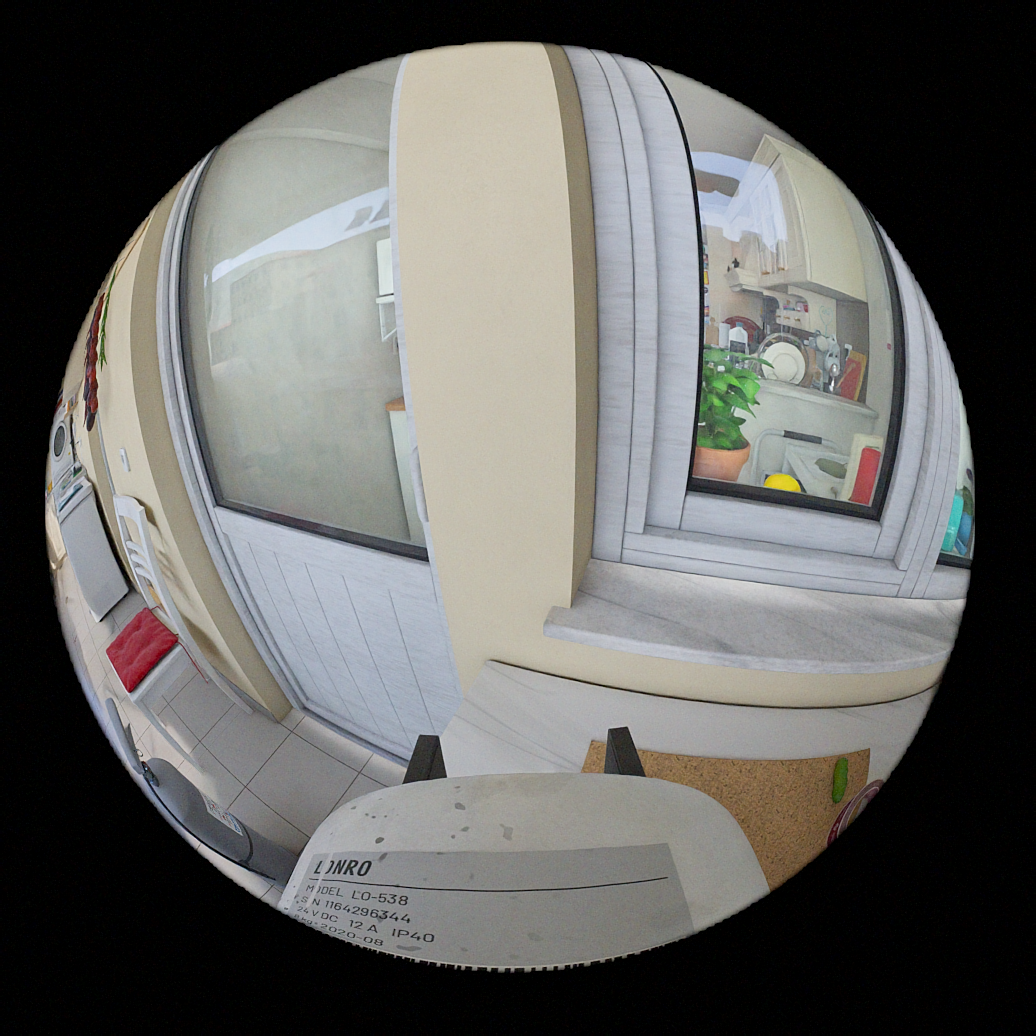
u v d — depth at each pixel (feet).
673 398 1.289
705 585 1.383
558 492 1.164
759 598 1.281
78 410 4.901
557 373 1.007
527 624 1.452
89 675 3.272
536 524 1.241
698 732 1.192
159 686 2.728
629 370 1.224
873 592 1.154
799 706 1.175
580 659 1.442
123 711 3.183
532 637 1.476
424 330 1.078
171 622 3.435
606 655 1.387
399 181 0.869
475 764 1.175
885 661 0.850
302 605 2.988
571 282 0.883
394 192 1.240
